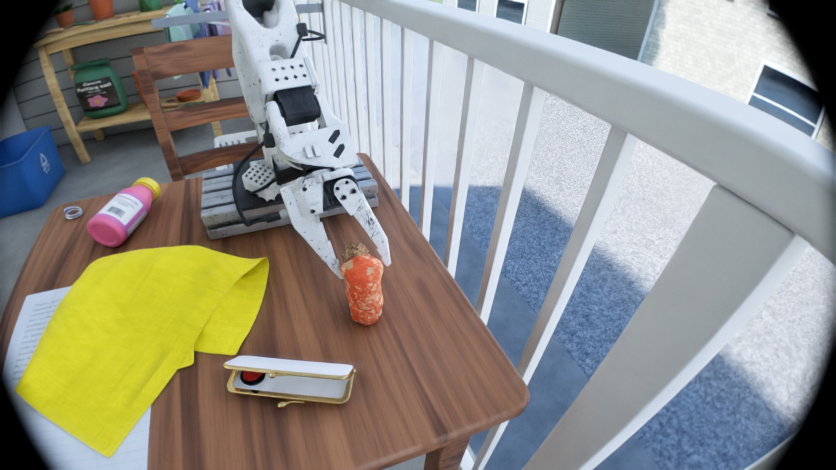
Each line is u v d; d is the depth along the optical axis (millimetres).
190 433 277
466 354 346
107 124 2019
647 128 213
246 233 479
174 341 337
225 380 316
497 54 332
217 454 266
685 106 188
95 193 1812
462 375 329
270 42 323
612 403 297
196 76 2403
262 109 370
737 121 167
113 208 438
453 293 406
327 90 1308
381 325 369
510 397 313
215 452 267
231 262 406
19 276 399
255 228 479
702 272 203
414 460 893
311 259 443
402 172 729
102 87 1976
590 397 322
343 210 514
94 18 1828
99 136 2316
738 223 177
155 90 873
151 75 853
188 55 881
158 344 336
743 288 181
